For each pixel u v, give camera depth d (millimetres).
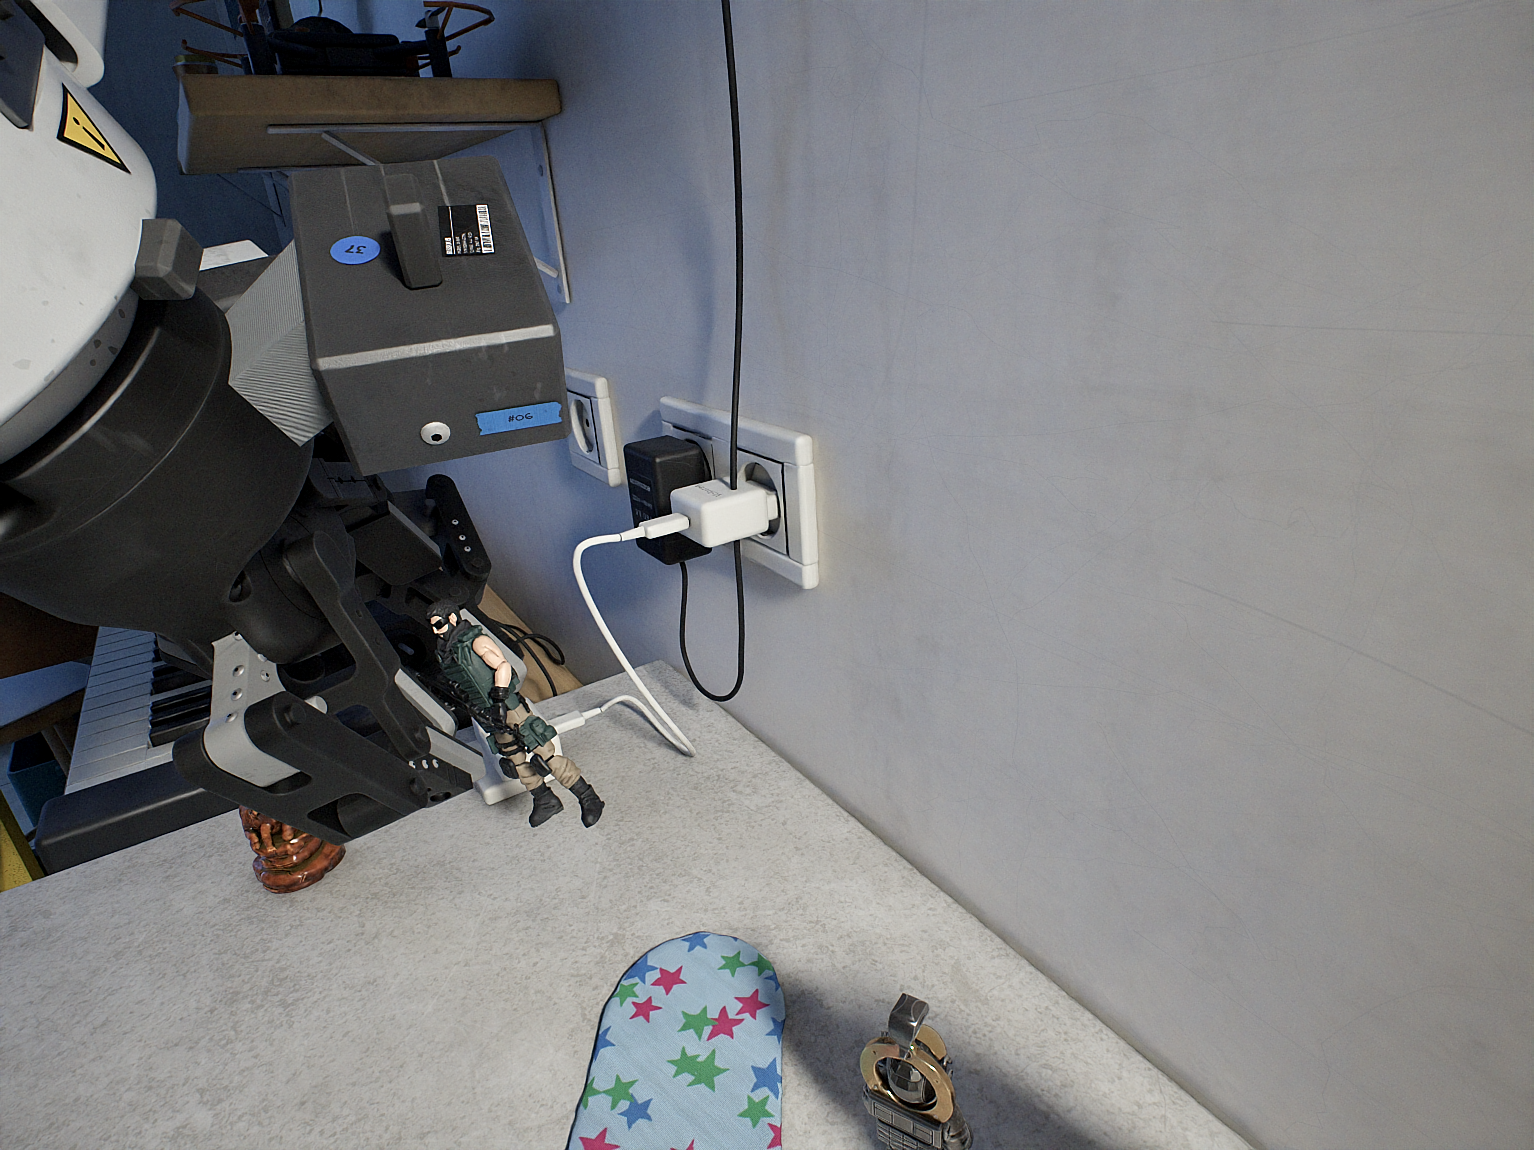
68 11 154
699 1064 337
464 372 168
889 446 368
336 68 553
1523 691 199
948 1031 346
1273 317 223
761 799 490
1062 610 311
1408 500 208
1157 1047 330
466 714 632
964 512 340
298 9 1190
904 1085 261
